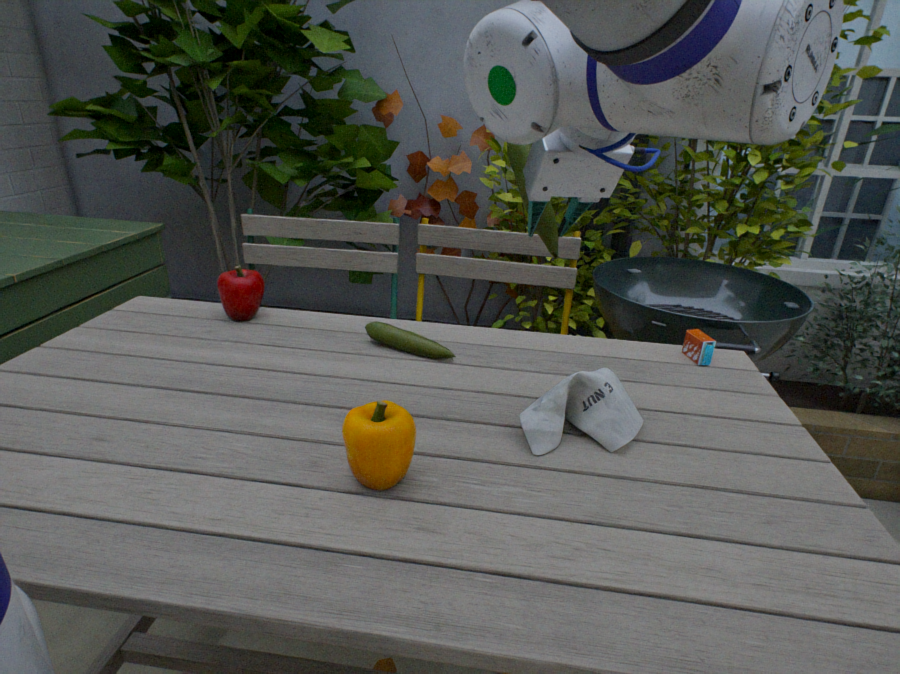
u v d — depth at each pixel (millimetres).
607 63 337
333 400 826
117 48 1677
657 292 1551
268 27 1646
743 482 689
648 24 298
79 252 1388
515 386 889
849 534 614
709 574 553
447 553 563
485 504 632
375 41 1891
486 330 1092
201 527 583
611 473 694
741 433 790
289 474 667
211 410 788
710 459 730
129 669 1225
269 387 854
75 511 597
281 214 1925
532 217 745
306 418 779
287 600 505
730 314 1476
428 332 1071
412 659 1271
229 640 1297
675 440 767
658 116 387
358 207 1870
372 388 864
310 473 670
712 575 552
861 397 1913
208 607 495
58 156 2180
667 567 559
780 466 722
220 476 663
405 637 476
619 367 967
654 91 358
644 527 610
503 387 884
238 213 2197
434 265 1525
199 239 2263
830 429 1782
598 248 1865
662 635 488
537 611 505
